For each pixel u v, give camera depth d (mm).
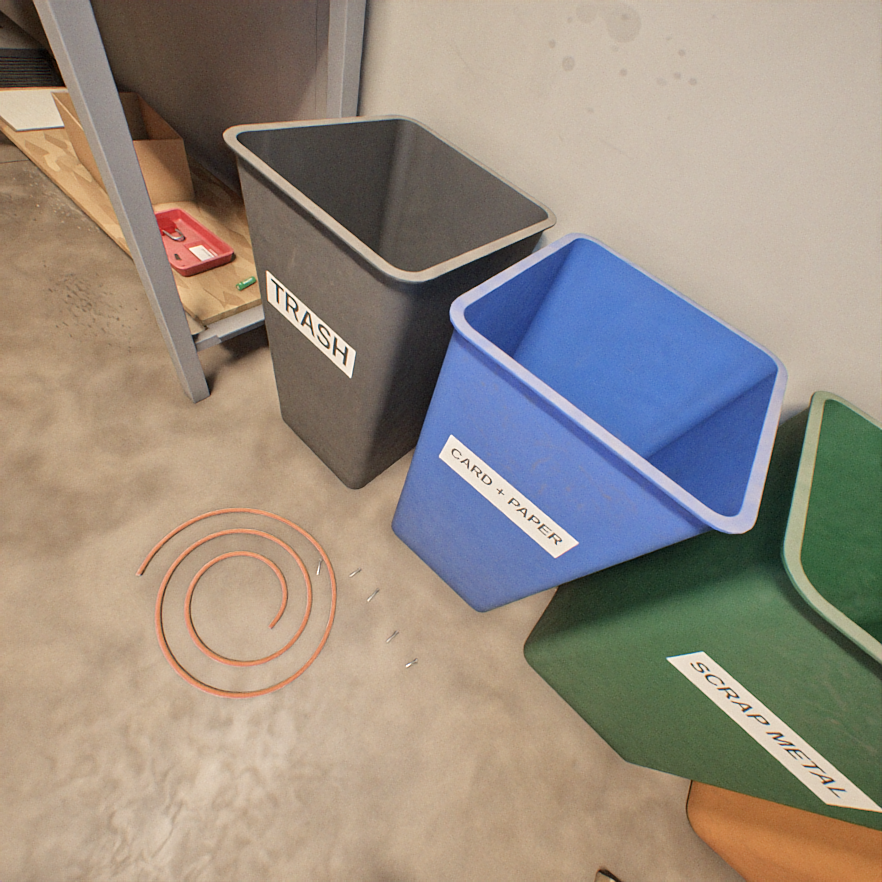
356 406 633
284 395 834
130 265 1093
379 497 894
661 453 634
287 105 858
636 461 342
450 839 606
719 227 508
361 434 686
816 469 545
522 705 733
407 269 826
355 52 649
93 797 538
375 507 878
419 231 759
